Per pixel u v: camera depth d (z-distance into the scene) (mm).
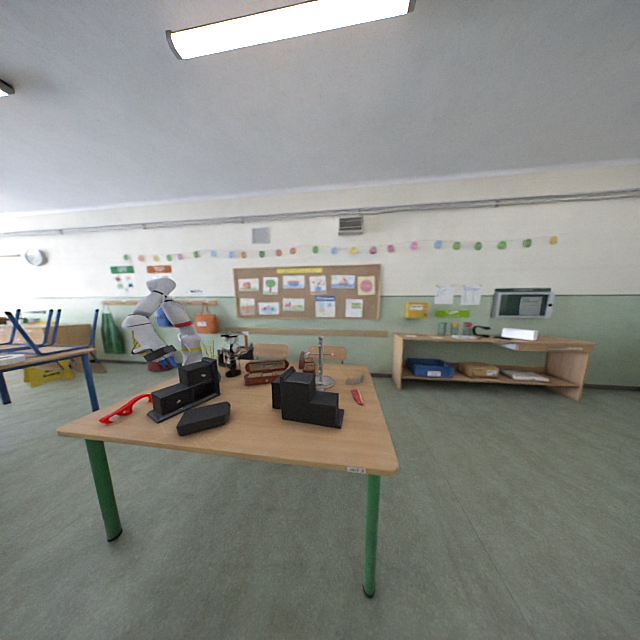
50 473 1003
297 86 1110
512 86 1110
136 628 525
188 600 574
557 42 923
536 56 975
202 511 820
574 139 1468
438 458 1102
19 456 1114
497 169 1796
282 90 1131
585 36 902
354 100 1187
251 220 2199
